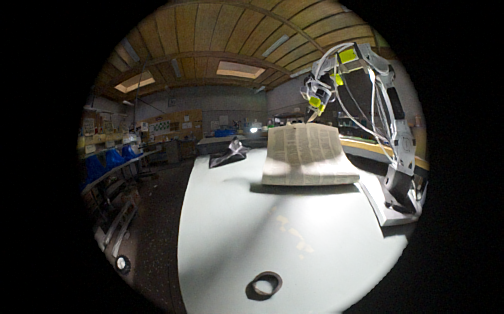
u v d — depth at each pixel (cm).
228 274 6.0
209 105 578.3
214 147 80.5
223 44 200.7
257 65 370.5
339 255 5.4
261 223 14.4
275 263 7.4
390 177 7.9
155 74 213.0
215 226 13.4
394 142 6.3
